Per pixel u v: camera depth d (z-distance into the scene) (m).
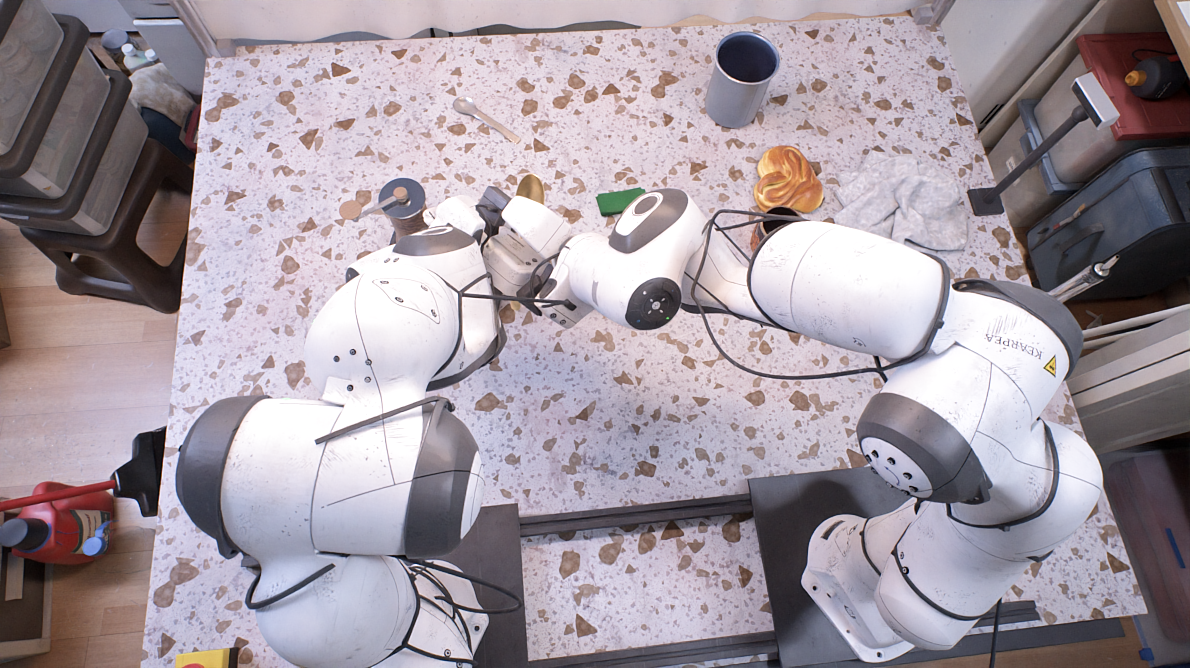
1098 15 1.882
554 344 1.300
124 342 2.031
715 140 1.480
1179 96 1.873
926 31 1.616
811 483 1.198
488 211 0.975
